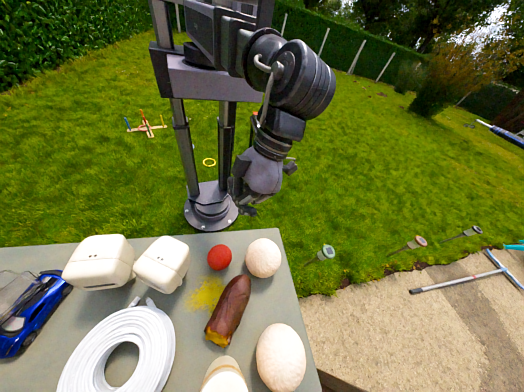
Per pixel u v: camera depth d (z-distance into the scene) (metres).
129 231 1.116
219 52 0.310
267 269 0.383
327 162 2.250
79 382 0.232
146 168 1.504
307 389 0.319
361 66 10.534
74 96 2.078
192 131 2.060
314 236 1.408
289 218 1.464
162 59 0.571
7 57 1.846
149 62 3.509
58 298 0.313
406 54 10.367
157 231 1.165
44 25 2.262
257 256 0.389
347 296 1.143
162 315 0.319
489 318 1.251
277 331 0.312
